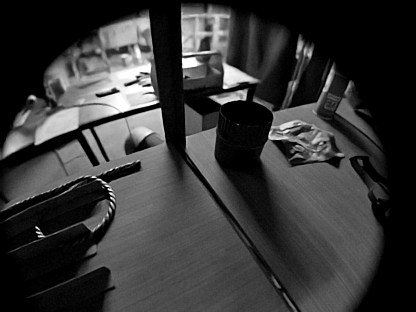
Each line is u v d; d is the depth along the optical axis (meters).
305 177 0.349
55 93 1.011
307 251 0.258
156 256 0.256
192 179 0.345
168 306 0.218
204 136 0.427
